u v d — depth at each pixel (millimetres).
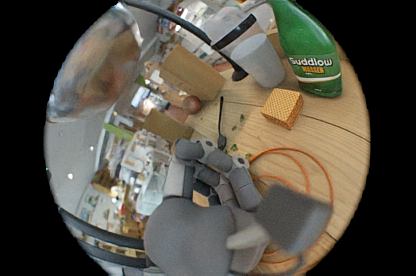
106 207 3380
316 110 110
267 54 134
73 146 1789
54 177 807
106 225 2613
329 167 78
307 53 67
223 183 138
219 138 259
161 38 3860
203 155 128
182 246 52
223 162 125
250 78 260
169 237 55
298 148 121
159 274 137
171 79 360
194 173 147
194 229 59
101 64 95
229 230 55
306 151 110
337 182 63
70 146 1609
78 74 63
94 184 3559
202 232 55
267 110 157
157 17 2279
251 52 134
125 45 123
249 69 172
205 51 2868
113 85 185
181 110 4345
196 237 53
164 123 350
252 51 132
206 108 390
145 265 205
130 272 107
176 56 275
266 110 159
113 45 91
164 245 52
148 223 67
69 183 1611
